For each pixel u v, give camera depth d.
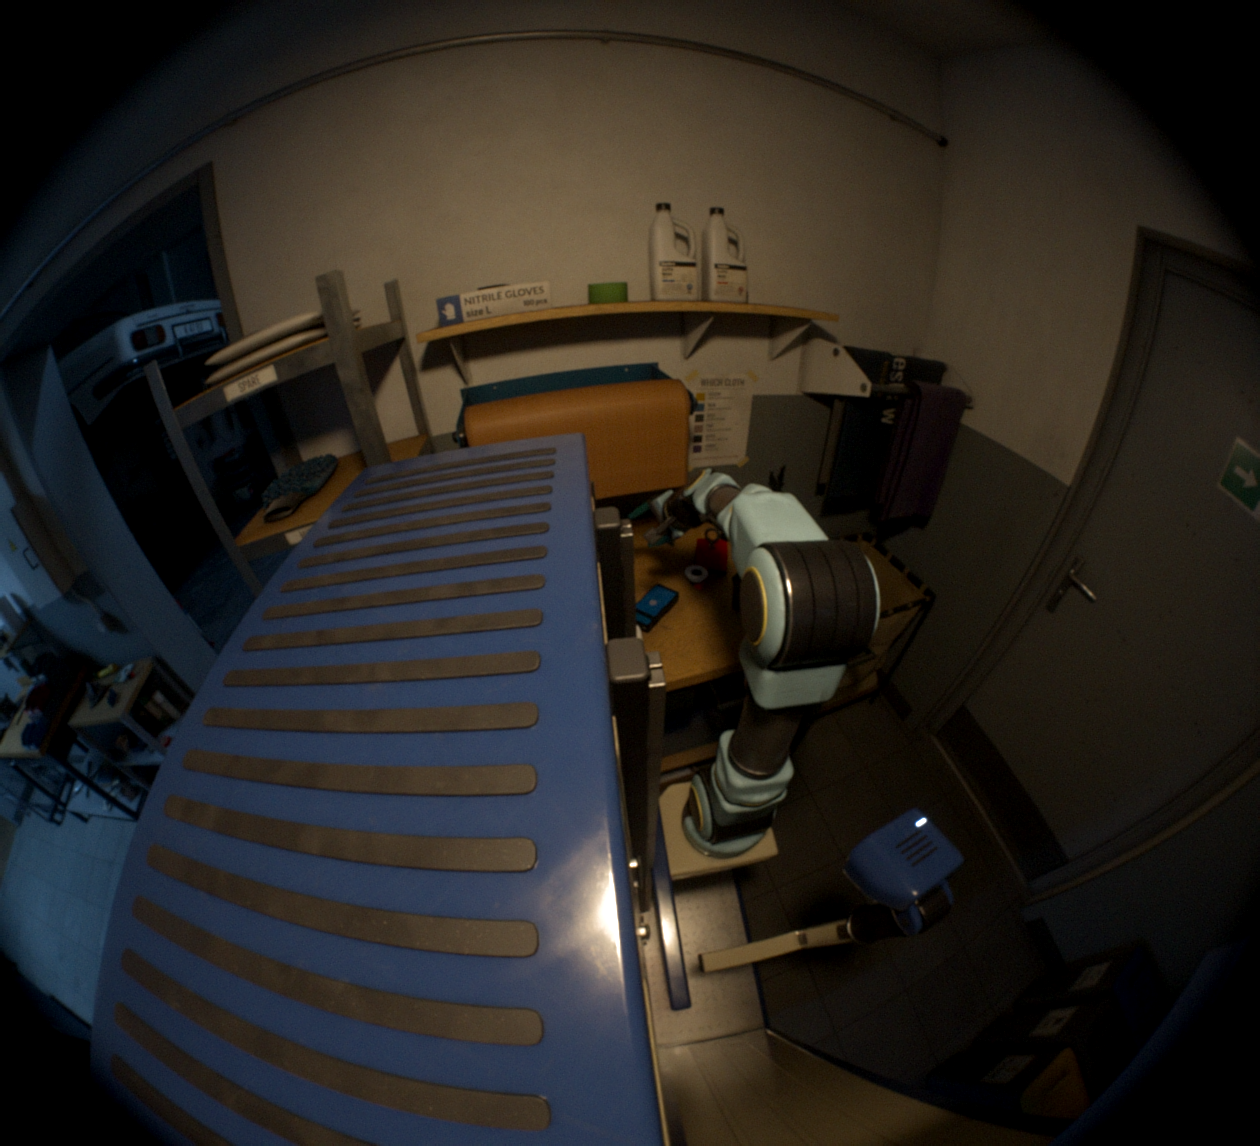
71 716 0.713
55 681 0.674
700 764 1.593
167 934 0.061
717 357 1.018
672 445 0.827
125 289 1.781
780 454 1.275
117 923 0.052
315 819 0.117
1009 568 0.999
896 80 0.420
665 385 0.769
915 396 0.888
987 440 0.974
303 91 0.276
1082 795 0.748
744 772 0.429
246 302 0.572
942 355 1.033
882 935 0.281
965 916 0.911
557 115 0.516
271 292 0.587
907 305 0.977
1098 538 0.705
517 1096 0.054
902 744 1.539
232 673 0.169
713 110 0.546
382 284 0.686
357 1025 0.064
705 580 1.117
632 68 0.448
